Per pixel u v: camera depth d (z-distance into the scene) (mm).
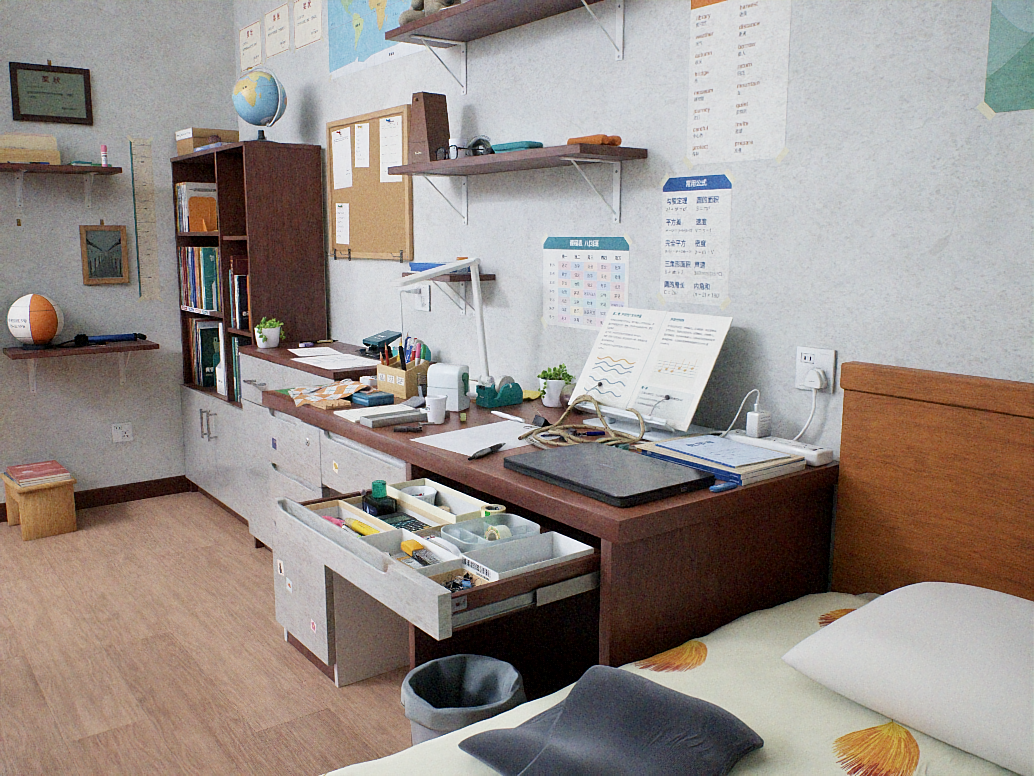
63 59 3632
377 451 2025
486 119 2561
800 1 1712
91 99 3715
